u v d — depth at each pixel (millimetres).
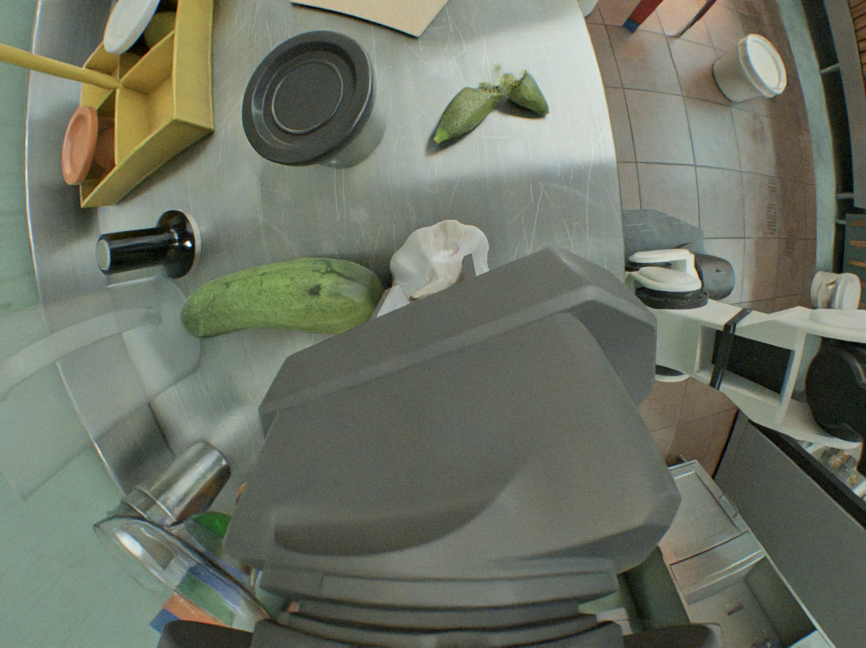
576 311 54
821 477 476
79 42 104
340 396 66
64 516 120
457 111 139
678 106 780
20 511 78
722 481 1129
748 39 433
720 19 568
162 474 197
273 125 117
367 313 159
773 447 793
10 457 85
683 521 840
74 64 111
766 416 250
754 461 906
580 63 137
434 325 67
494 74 146
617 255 170
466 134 160
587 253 172
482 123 157
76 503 139
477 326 59
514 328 56
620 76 788
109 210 197
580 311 54
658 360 441
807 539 445
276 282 154
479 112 141
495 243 177
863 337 122
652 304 433
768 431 844
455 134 148
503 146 160
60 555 97
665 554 738
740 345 319
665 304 412
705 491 922
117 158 140
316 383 70
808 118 596
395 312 81
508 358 52
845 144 549
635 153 873
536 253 71
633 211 791
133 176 168
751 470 914
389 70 151
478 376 52
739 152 777
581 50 133
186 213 187
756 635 324
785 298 909
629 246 824
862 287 572
